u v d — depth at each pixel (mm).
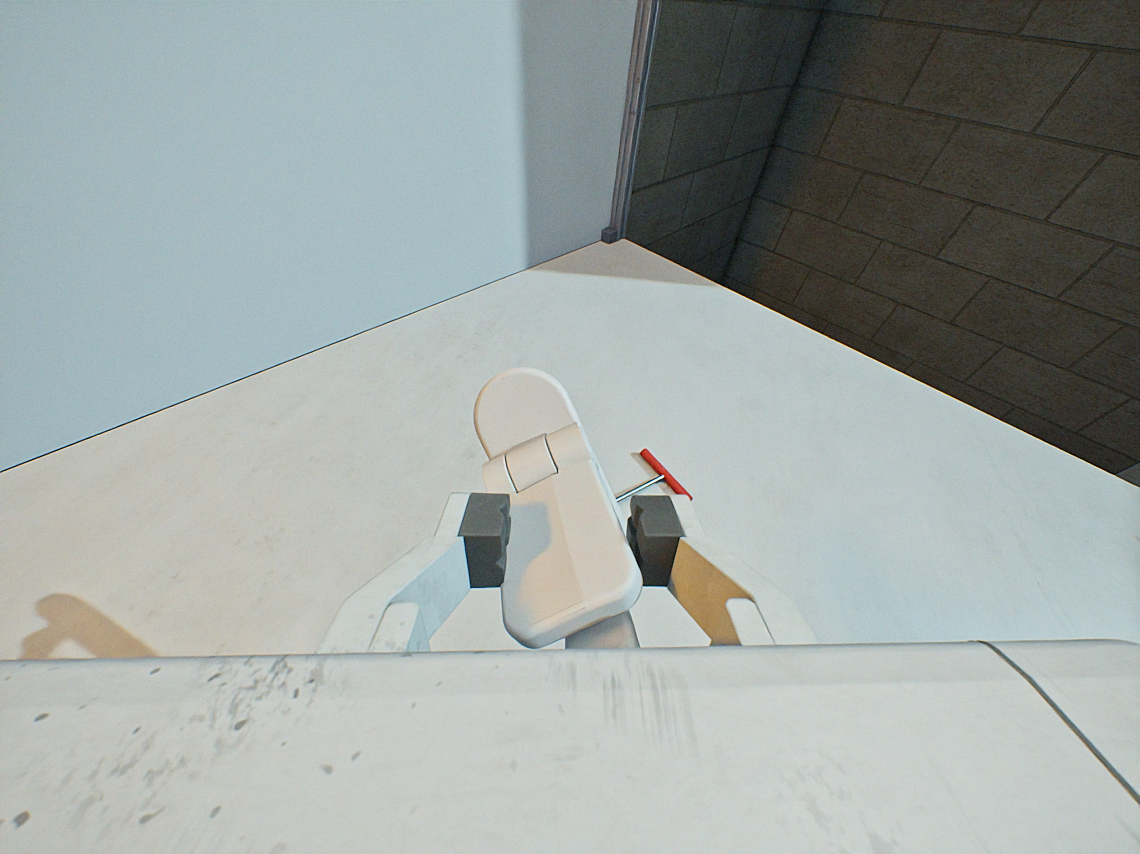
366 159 514
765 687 52
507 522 98
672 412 584
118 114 360
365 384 570
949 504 514
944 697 53
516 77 590
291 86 428
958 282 1542
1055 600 439
